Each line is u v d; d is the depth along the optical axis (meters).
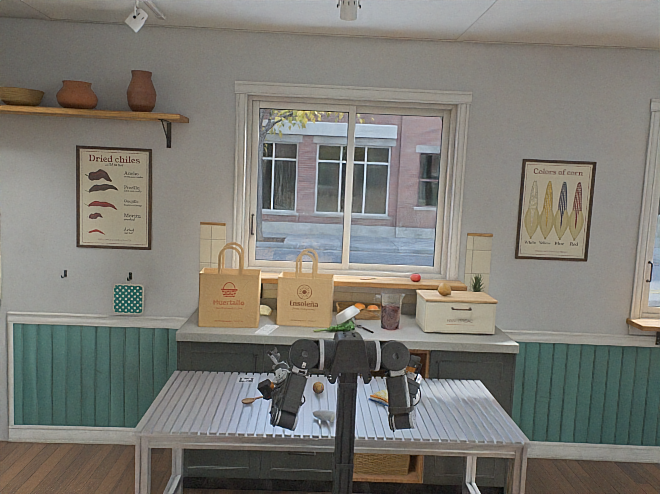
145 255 3.870
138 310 3.866
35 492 3.379
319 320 3.490
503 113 3.812
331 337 3.292
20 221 3.831
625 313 3.973
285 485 3.484
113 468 3.672
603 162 3.859
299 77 3.763
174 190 3.827
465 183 3.857
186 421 2.529
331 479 3.407
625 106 3.822
